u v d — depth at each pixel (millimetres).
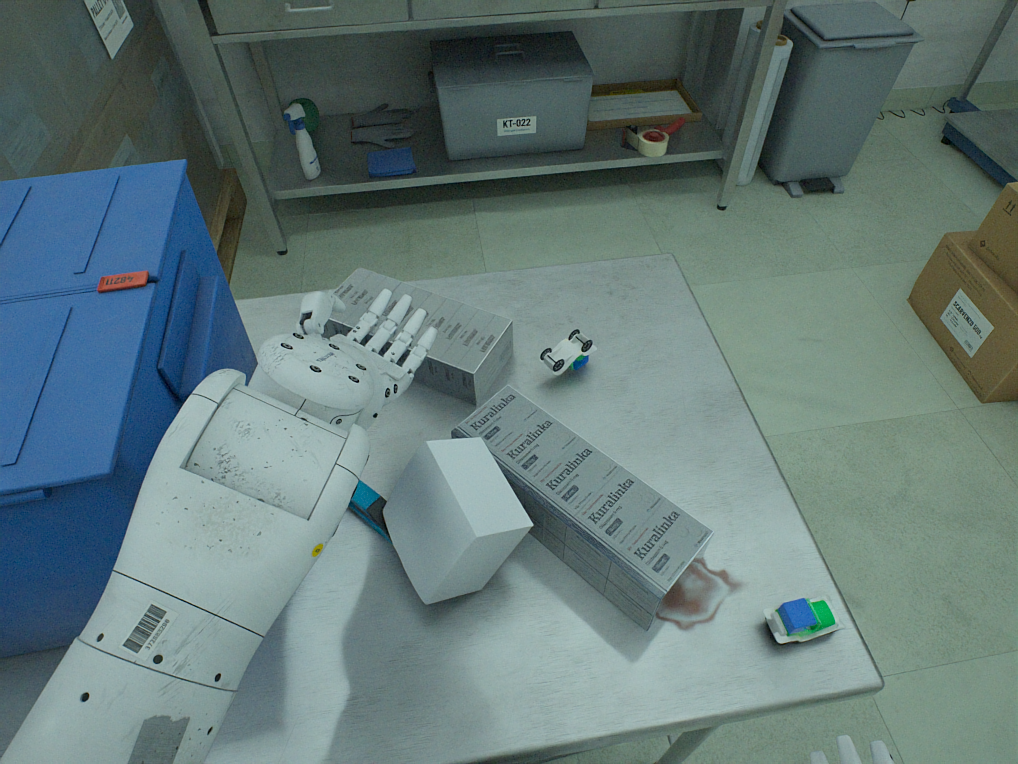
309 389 382
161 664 280
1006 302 1606
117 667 274
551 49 2110
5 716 523
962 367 1771
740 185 2383
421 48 2285
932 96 2756
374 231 2231
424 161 2155
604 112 2345
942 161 2514
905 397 1735
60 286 474
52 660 553
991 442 1636
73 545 430
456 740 512
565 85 2005
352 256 2142
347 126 2314
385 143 2207
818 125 2184
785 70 2173
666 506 563
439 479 535
